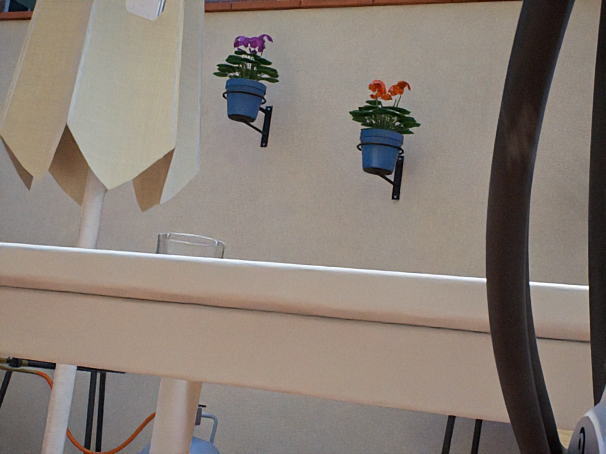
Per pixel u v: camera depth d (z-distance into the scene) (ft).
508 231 0.599
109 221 13.827
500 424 11.241
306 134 12.880
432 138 12.194
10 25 15.205
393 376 1.859
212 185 13.288
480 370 1.798
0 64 15.138
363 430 11.851
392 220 12.200
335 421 12.008
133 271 1.936
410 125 11.720
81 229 6.391
